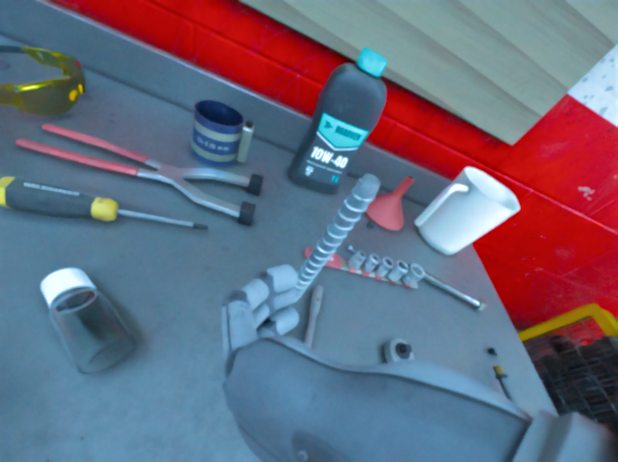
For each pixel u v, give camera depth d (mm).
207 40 444
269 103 494
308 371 77
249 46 447
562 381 752
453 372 67
